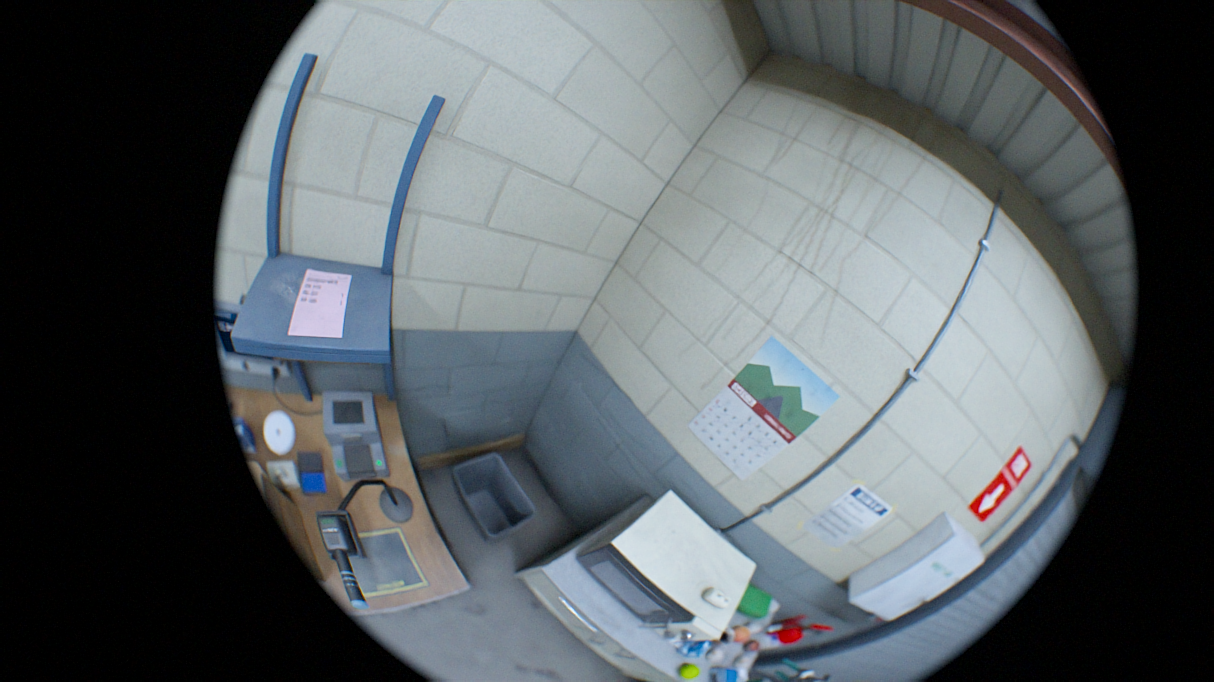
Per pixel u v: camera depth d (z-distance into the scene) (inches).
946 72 12.13
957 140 17.98
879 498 20.10
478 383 35.78
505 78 15.42
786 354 29.70
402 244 16.82
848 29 17.84
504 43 12.75
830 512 23.02
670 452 36.08
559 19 14.08
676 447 35.63
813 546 22.70
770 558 25.20
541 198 27.34
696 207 37.79
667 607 13.33
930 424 19.00
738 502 29.71
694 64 27.59
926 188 21.55
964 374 17.48
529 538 36.89
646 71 24.60
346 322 9.03
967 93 11.51
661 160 36.64
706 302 35.74
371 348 10.15
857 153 26.46
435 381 28.11
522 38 13.48
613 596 16.68
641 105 27.85
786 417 28.61
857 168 26.60
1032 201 10.74
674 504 27.70
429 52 8.36
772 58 32.83
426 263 20.19
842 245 27.43
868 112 25.23
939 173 20.31
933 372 20.02
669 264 39.21
